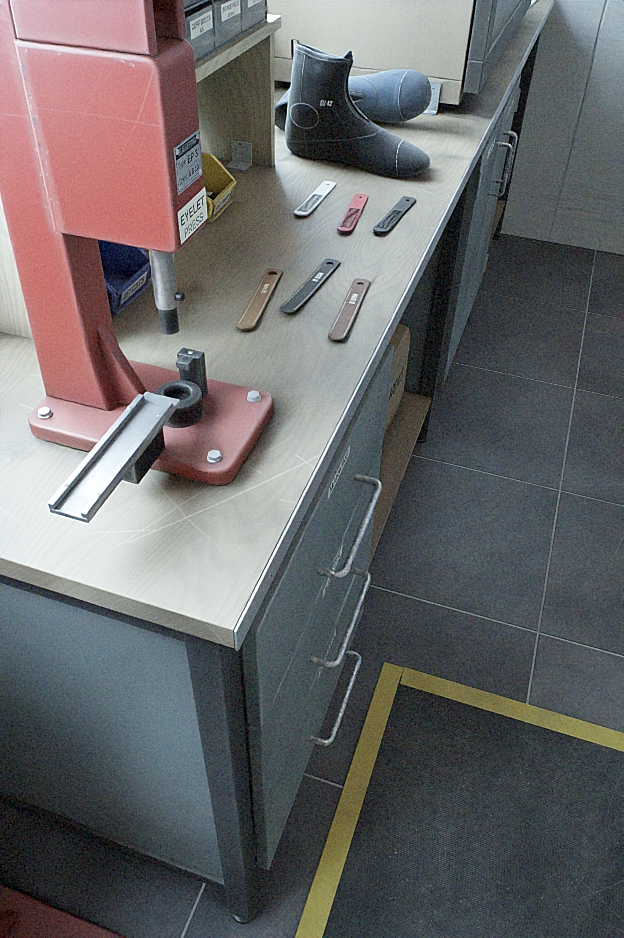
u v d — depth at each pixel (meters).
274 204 1.315
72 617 0.807
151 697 0.870
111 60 0.585
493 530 1.997
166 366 0.962
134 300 1.075
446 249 1.828
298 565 0.870
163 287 0.738
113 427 0.755
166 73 0.585
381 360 1.112
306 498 0.812
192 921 1.310
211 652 0.734
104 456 0.734
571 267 3.050
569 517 2.038
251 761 0.965
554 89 2.828
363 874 1.368
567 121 2.885
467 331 2.687
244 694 0.881
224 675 0.760
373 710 1.605
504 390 2.441
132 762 1.019
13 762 1.184
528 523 2.019
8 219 0.725
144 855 1.249
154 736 0.939
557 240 3.194
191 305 1.069
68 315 0.781
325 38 1.658
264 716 0.893
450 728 1.580
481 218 2.039
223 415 0.859
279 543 0.753
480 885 1.359
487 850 1.403
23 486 0.800
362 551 1.355
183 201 0.664
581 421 2.337
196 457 0.807
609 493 2.109
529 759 1.534
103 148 0.637
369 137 1.400
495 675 1.681
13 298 0.962
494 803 1.467
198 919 1.312
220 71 1.345
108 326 0.830
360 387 0.950
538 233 3.201
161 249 0.685
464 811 1.455
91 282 0.778
